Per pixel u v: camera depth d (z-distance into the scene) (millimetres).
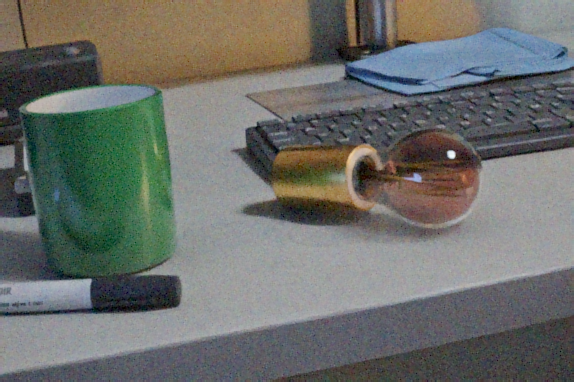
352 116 862
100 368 511
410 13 1320
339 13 1296
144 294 557
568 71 1081
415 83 1051
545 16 1370
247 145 873
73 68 978
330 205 677
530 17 1364
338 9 1295
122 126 591
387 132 818
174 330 532
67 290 562
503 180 732
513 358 1476
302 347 536
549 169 748
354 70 1144
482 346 1457
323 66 1239
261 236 663
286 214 702
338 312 539
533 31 1370
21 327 552
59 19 1210
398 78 1070
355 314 540
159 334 529
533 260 580
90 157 589
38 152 598
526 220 646
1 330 550
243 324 532
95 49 1020
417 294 550
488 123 819
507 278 561
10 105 973
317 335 537
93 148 588
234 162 846
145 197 607
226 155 870
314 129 836
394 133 812
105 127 587
